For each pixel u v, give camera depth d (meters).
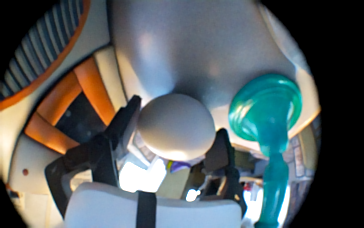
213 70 0.061
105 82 0.080
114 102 0.108
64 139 0.052
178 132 0.063
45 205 0.097
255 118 0.059
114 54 0.069
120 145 0.060
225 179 0.057
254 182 0.712
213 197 0.050
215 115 0.102
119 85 0.102
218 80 0.067
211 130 0.067
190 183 2.650
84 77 0.053
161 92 0.106
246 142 0.113
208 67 0.061
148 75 0.091
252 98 0.053
